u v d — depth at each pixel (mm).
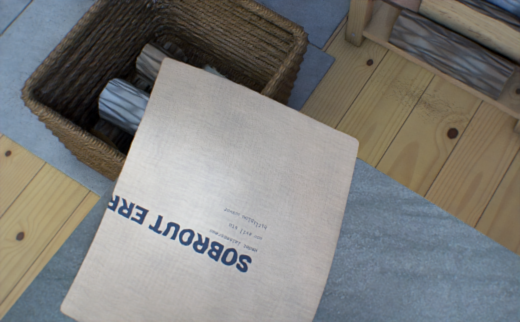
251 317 762
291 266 775
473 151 1774
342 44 1883
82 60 1655
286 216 778
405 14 1759
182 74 780
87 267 773
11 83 1835
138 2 1731
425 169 1756
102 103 1676
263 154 774
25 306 774
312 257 782
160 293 765
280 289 770
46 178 1747
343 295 778
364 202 817
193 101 764
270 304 766
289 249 777
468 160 1765
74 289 771
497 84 1714
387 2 1861
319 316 770
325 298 777
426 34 1743
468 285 782
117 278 770
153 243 763
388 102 1822
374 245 799
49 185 1740
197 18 1763
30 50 1870
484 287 782
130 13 1721
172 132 742
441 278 785
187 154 740
